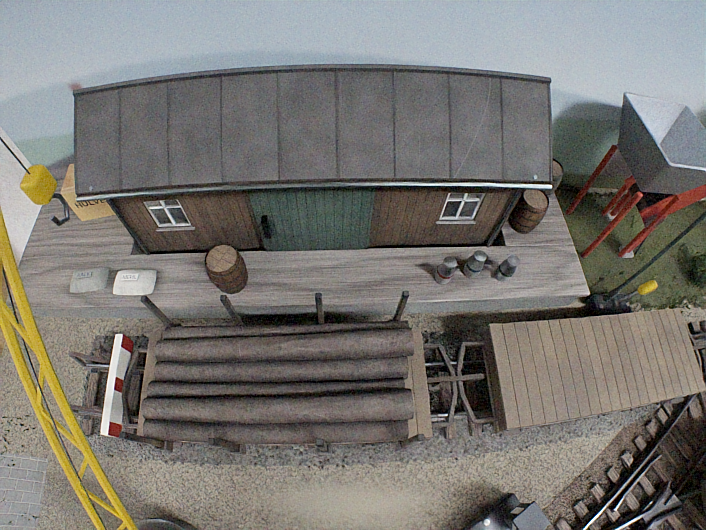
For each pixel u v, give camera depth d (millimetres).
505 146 278
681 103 319
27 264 366
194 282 362
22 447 312
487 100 272
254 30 299
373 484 319
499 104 273
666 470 311
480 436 337
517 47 316
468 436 337
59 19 259
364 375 291
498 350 319
